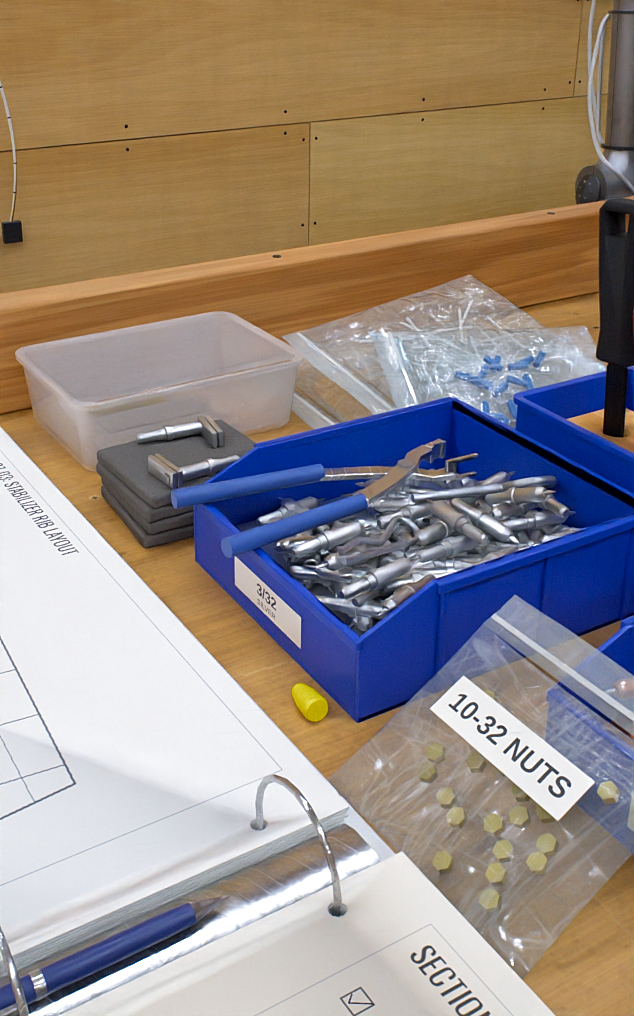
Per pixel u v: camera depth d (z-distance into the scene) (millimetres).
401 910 458
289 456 742
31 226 2532
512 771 494
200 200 2723
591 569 647
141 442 803
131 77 2533
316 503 722
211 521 700
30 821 510
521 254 1176
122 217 2635
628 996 444
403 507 690
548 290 1213
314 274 1053
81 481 836
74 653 624
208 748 555
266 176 2792
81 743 557
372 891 467
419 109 2955
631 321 734
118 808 518
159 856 492
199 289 996
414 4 2839
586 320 1170
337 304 1078
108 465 784
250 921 464
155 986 425
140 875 482
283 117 2761
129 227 2653
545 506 686
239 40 2634
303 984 426
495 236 1149
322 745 576
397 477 717
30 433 911
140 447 801
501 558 606
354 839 503
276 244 2873
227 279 1007
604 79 3242
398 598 597
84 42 2453
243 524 735
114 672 609
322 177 2874
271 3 2643
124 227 2647
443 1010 417
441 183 3073
